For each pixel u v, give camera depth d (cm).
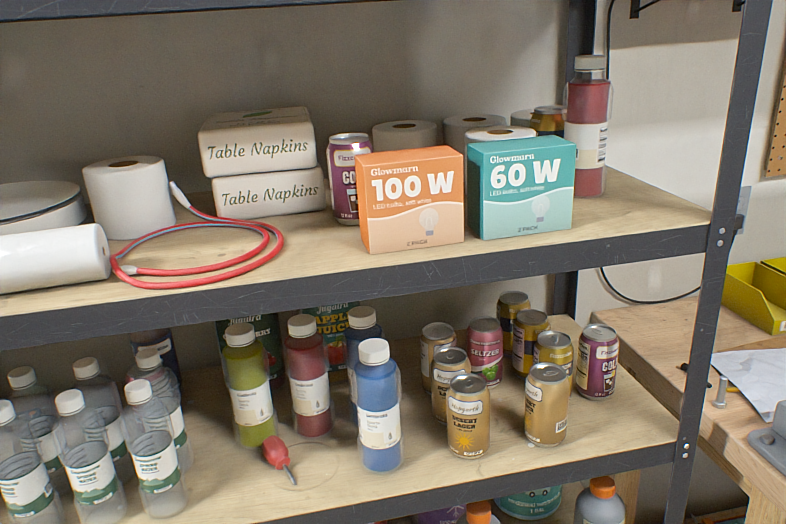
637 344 126.7
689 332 130.0
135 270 74.6
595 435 98.3
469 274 77.7
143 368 88.5
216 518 86.3
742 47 73.4
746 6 71.5
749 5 71.6
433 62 112.7
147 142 107.9
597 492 107.7
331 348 111.9
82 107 103.7
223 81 106.7
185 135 108.8
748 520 103.2
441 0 108.9
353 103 112.6
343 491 89.9
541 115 97.6
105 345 120.3
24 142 103.9
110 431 90.0
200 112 107.8
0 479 79.8
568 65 115.5
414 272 76.0
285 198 93.0
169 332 109.4
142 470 83.5
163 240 87.0
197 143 109.7
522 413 104.5
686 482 100.0
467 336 109.1
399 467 93.9
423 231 78.0
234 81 107.1
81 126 104.8
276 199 92.6
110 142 106.7
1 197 96.7
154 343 107.0
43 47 99.3
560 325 131.6
